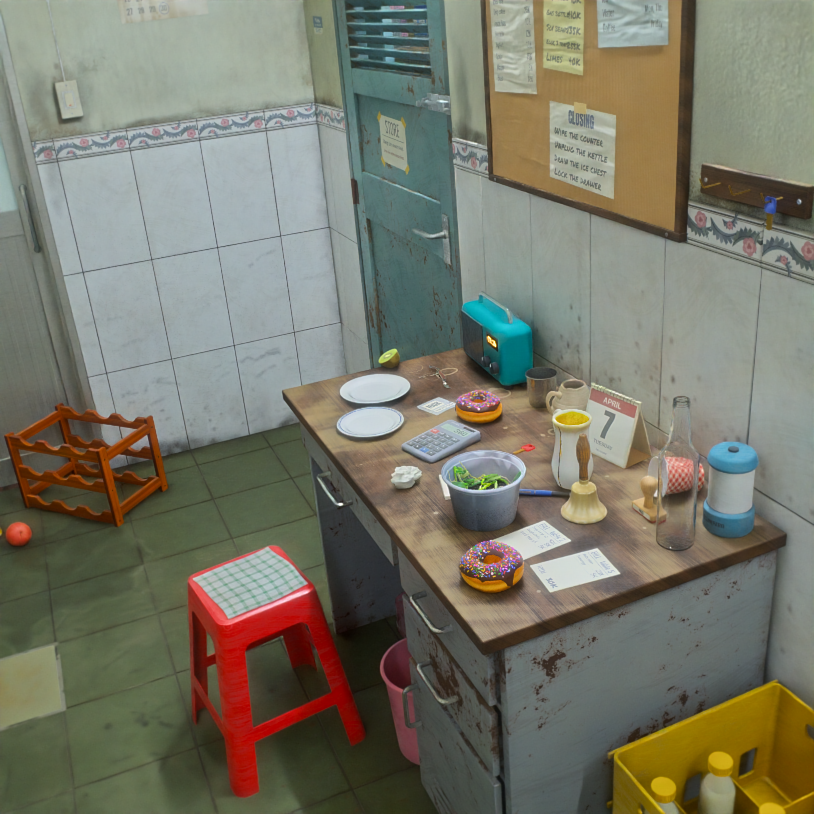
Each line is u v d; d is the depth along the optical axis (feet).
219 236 11.441
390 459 6.323
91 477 11.829
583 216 6.355
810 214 4.441
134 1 10.101
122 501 11.194
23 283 10.958
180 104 10.698
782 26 4.344
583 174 6.139
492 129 7.169
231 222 11.436
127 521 10.750
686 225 5.333
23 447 10.792
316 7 10.426
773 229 4.709
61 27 9.923
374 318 11.154
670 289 5.646
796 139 4.436
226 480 11.467
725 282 5.166
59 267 10.830
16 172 10.454
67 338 11.229
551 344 7.207
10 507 11.279
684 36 4.894
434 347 9.660
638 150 5.535
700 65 4.928
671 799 4.910
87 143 10.445
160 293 11.408
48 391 11.539
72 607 9.285
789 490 5.072
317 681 8.012
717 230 5.107
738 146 4.812
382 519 5.666
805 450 4.884
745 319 5.085
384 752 7.207
